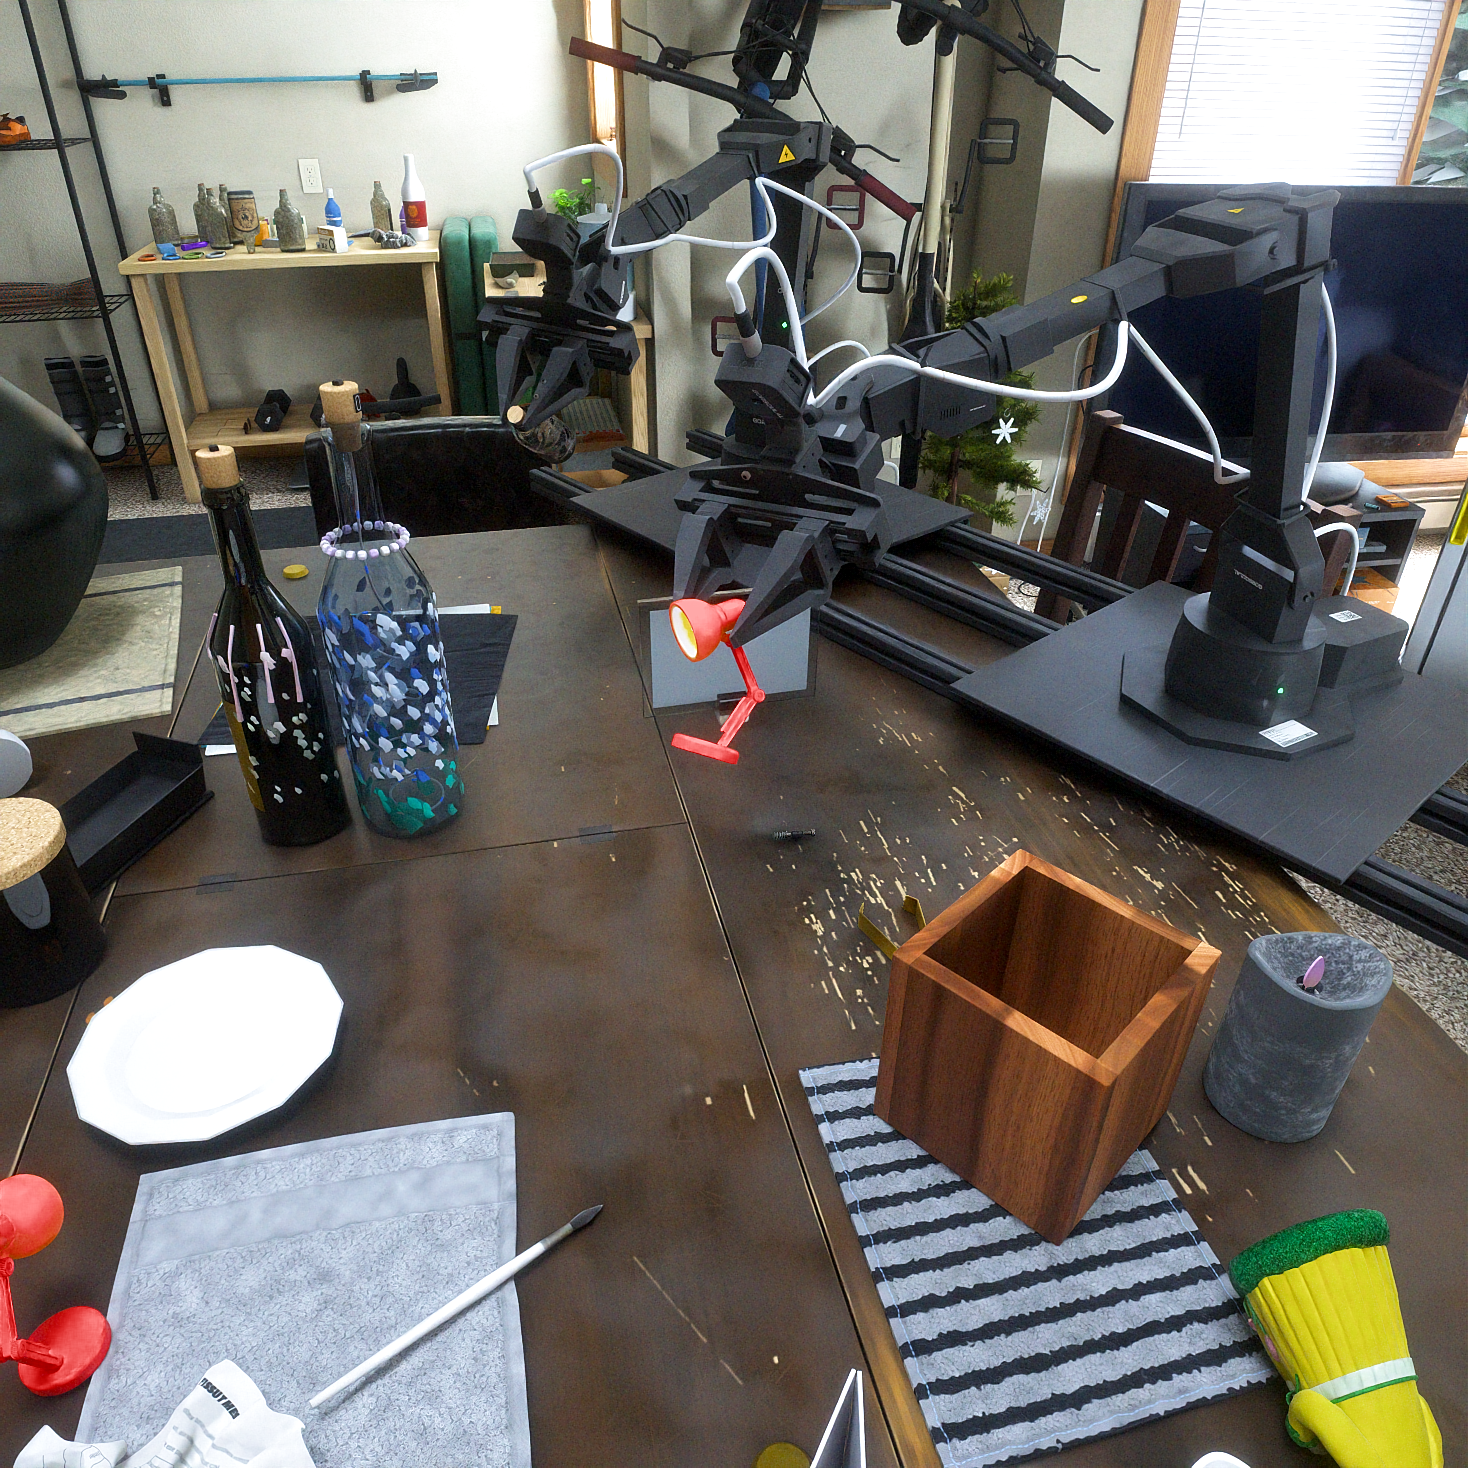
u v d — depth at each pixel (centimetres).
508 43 388.9
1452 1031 191.8
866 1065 70.1
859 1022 73.7
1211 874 86.9
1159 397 303.0
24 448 101.8
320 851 88.7
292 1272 57.8
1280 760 94.1
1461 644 257.0
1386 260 290.8
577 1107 67.7
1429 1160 64.4
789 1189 62.9
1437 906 79.1
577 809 93.8
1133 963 63.1
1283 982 60.6
